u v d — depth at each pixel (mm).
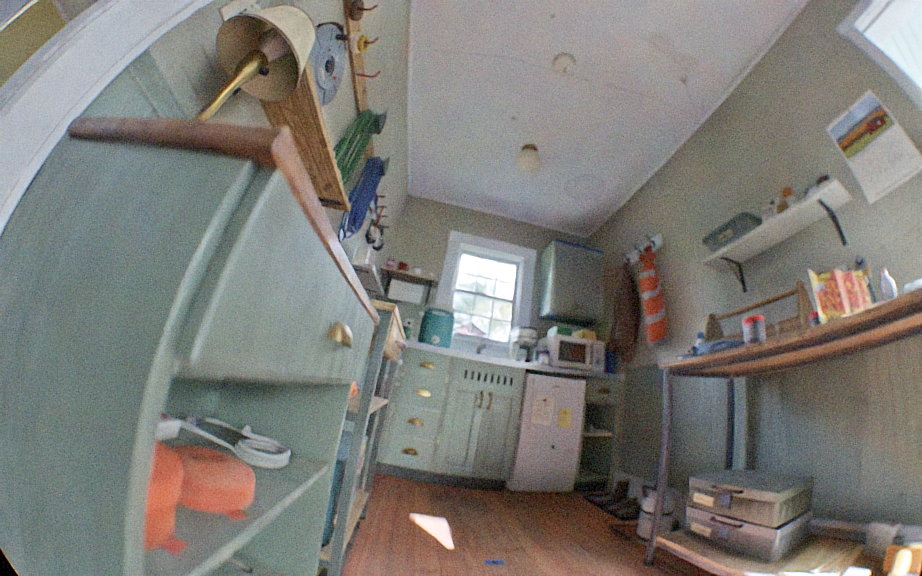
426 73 1783
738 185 1260
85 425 78
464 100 1951
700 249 1516
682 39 1184
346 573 545
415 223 2910
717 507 610
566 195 2692
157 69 261
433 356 1851
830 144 687
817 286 511
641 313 1982
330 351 387
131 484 77
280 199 197
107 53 168
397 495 1273
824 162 727
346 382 578
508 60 1612
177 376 399
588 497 1527
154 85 272
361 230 1719
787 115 911
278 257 212
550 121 1983
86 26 122
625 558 744
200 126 166
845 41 497
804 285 729
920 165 291
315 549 439
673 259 1755
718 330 1142
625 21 1212
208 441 386
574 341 2112
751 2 826
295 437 546
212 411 507
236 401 546
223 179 164
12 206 97
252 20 339
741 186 1237
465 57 1639
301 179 215
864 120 502
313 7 599
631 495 1408
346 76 960
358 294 476
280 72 437
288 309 244
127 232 133
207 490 213
